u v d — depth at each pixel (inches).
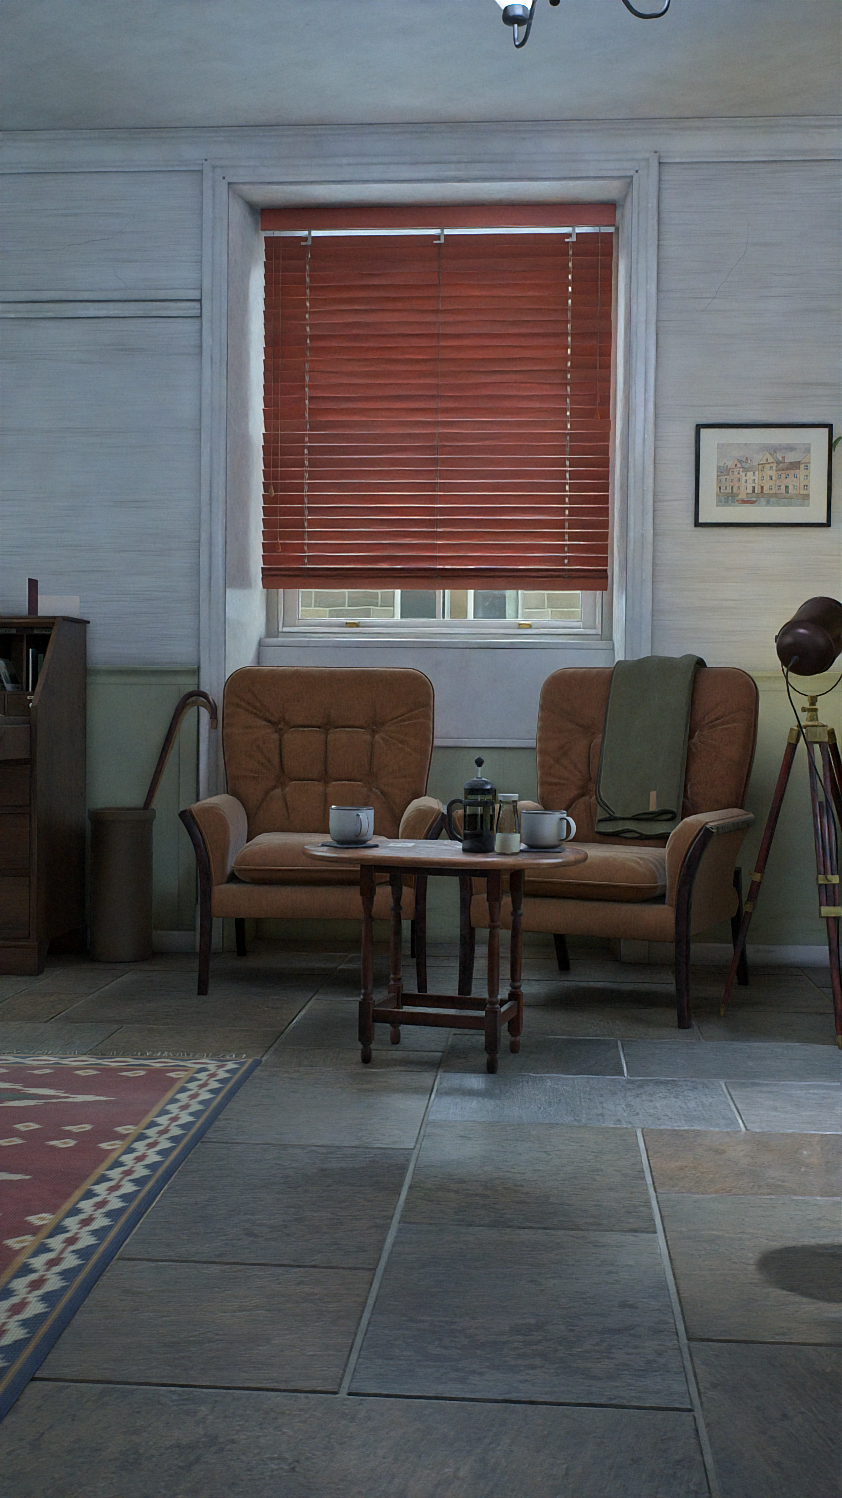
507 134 196.90
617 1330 80.71
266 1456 66.61
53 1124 118.58
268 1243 93.31
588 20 167.00
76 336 204.74
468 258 211.99
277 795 194.05
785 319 197.39
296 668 197.43
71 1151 111.41
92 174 203.91
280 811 193.27
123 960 196.03
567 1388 73.68
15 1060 140.04
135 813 195.85
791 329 197.37
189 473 204.10
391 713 195.78
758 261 197.44
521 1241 94.20
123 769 205.53
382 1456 66.73
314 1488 63.91
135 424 204.47
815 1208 101.17
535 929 165.43
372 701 195.81
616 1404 72.03
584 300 210.24
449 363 211.95
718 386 198.31
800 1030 158.73
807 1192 104.56
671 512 199.27
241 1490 63.68
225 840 175.24
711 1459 67.09
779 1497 63.61
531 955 206.07
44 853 188.57
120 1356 76.76
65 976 185.77
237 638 208.72
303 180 201.33
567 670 188.86
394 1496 63.34
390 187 202.20
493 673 214.61
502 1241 94.16
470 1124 120.86
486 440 212.25
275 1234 94.93
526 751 214.65
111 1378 74.22
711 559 199.05
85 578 205.63
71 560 205.71
